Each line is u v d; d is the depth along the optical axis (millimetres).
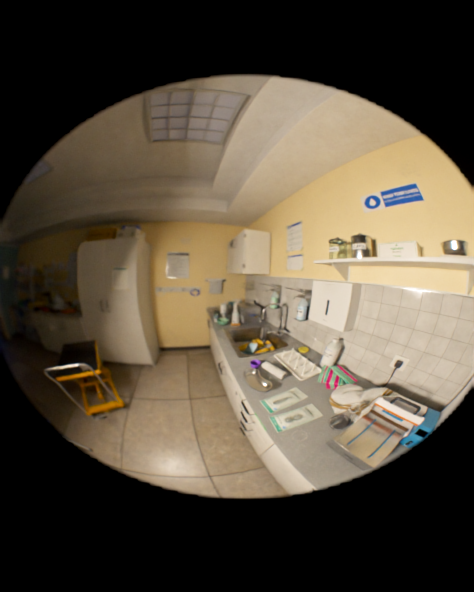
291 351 878
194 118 278
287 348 928
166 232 1786
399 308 400
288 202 1139
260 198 1198
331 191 675
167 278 1895
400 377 288
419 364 230
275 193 1075
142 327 1377
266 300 1614
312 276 965
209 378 1428
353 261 481
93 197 787
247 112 220
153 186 1012
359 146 263
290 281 1200
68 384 451
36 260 770
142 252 1414
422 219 239
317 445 150
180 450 320
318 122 185
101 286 1134
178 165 872
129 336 1305
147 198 1200
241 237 1477
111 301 1198
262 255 1477
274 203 1290
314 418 294
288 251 1222
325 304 720
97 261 1077
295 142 393
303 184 860
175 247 1870
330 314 682
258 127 362
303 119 189
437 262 170
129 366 1324
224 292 2212
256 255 1454
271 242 1498
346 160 435
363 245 471
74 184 470
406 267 371
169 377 1323
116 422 376
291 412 351
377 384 382
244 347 1152
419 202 215
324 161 515
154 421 583
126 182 873
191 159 810
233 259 1777
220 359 1247
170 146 561
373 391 290
